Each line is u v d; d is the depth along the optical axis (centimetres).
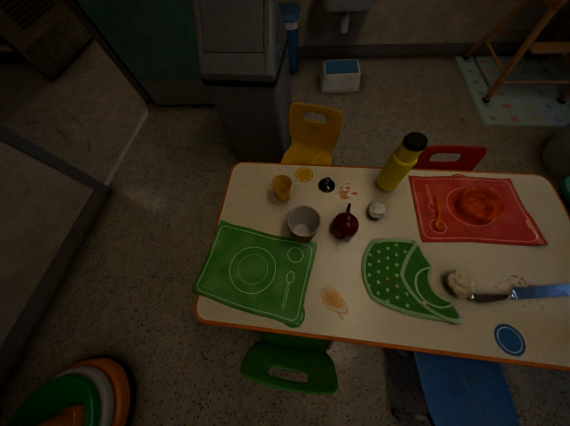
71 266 122.1
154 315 107.1
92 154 161.6
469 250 63.6
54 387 81.6
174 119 173.0
